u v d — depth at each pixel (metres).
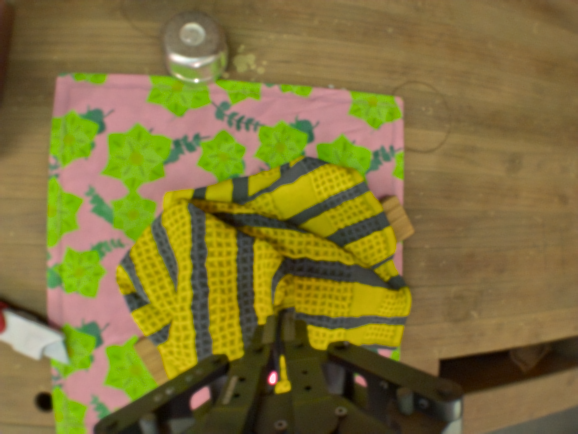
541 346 0.429
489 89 0.328
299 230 0.253
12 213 0.236
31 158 0.240
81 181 0.247
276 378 0.143
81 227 0.246
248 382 0.105
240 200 0.265
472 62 0.324
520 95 0.337
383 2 0.305
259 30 0.279
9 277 0.235
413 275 0.305
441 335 0.310
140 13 0.259
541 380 0.338
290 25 0.285
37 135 0.241
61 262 0.243
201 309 0.205
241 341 0.218
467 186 0.319
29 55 0.240
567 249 0.347
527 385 0.333
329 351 0.129
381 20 0.304
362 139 0.295
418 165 0.308
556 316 0.343
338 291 0.245
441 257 0.311
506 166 0.330
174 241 0.230
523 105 0.337
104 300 0.249
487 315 0.322
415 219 0.306
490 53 0.330
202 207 0.246
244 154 0.273
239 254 0.222
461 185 0.317
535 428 1.405
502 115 0.330
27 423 0.233
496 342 0.324
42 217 0.241
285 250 0.244
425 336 0.306
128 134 0.255
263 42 0.280
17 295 0.235
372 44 0.301
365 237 0.267
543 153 0.342
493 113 0.328
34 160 0.240
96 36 0.251
